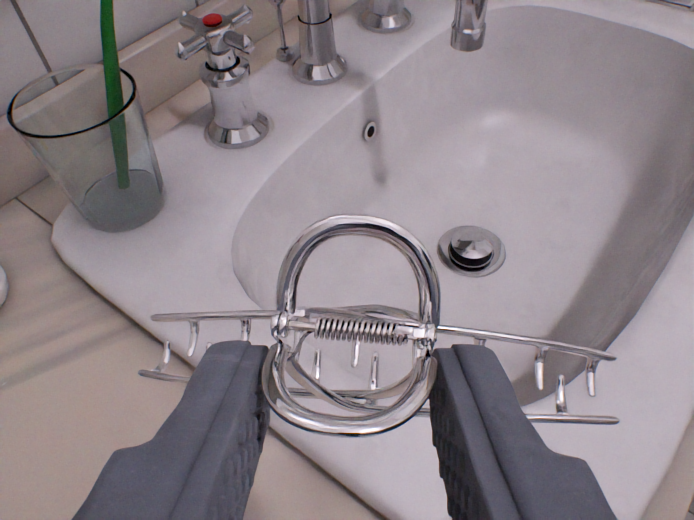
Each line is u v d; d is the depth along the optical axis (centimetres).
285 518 27.7
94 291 37.5
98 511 5.9
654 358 30.4
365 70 49.9
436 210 57.0
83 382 33.2
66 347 34.8
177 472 6.5
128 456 6.8
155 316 13.5
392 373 45.1
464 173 60.2
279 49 51.5
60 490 29.2
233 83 40.2
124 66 46.2
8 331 35.8
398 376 44.9
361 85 48.7
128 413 31.7
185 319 13.3
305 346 32.2
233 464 7.1
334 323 8.9
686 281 33.5
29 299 37.4
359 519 27.5
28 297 37.5
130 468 6.6
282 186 44.0
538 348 12.1
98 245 38.0
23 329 35.8
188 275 35.9
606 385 29.6
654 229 49.6
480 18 36.8
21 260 39.7
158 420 31.4
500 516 5.9
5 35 39.5
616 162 58.0
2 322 36.3
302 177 46.2
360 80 49.0
